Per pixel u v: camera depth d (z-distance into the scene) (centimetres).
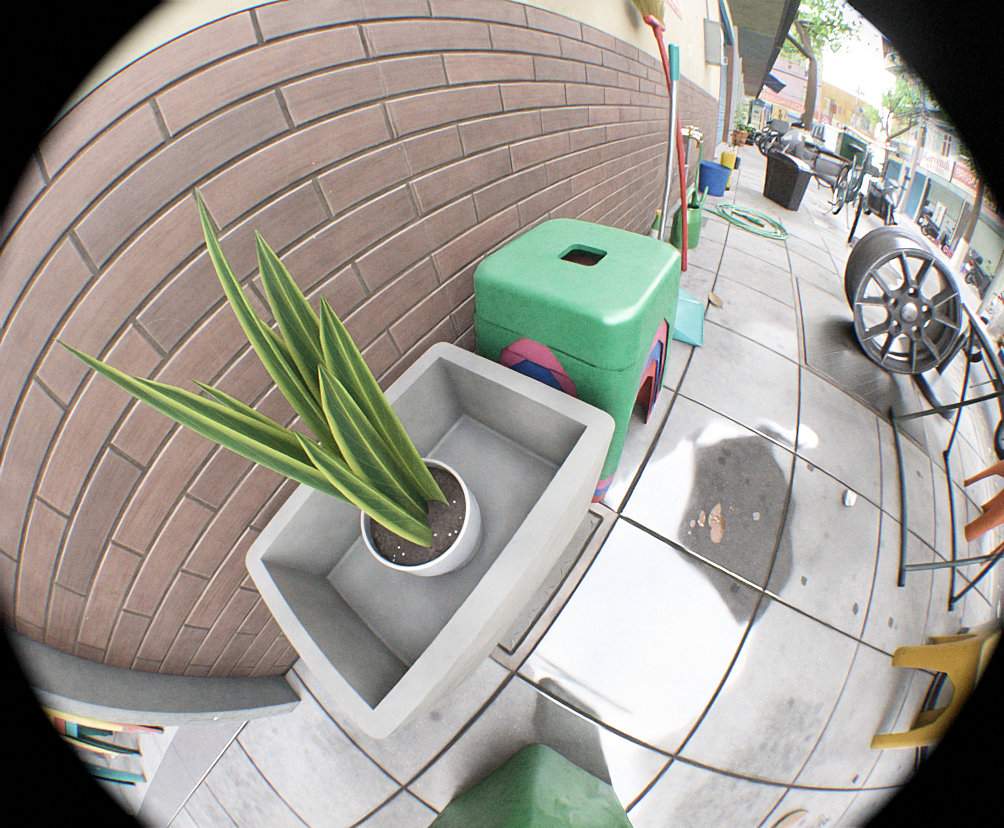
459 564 37.2
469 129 34.5
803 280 103.0
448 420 56.5
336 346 18.3
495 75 30.4
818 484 55.9
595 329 33.1
